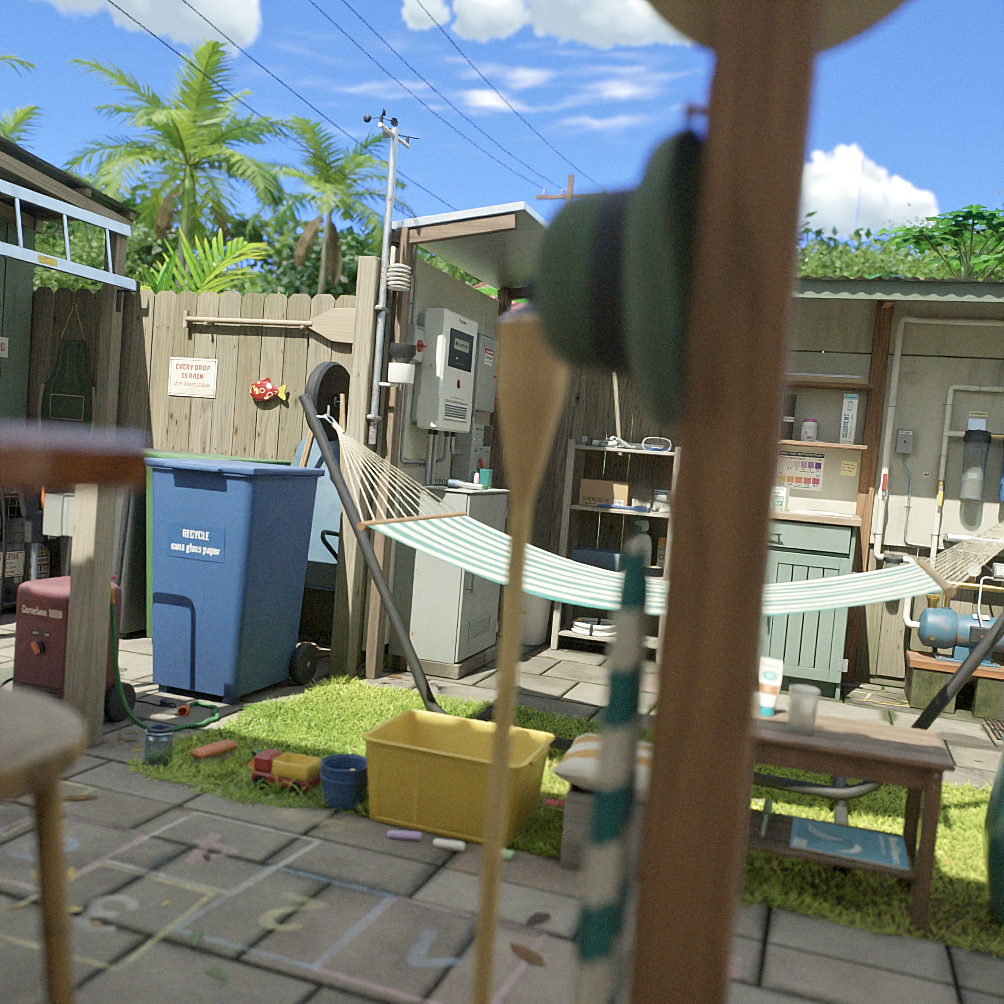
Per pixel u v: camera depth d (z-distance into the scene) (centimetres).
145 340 533.0
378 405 416.5
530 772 264.2
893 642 501.1
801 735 237.5
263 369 509.2
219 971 187.7
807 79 83.0
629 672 91.2
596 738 261.2
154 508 373.3
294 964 192.8
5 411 542.8
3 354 537.7
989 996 202.1
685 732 87.9
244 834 253.2
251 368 511.5
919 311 491.6
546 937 211.9
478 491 442.4
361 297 412.6
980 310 482.5
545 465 559.4
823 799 318.0
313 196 4106.7
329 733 342.8
